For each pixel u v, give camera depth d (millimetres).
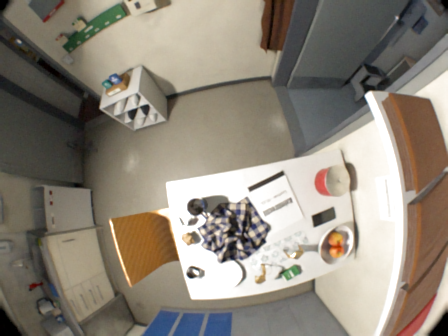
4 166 442
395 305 103
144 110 1365
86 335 424
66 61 675
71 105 1589
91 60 824
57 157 1212
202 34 966
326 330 547
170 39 943
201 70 1387
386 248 384
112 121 1747
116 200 1529
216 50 1162
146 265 751
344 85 1589
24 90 648
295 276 623
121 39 781
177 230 723
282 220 688
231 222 696
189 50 1105
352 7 494
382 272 366
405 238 149
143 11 574
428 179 133
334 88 1588
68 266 764
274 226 686
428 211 119
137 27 739
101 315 765
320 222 662
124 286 1303
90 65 865
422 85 177
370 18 515
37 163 894
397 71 1173
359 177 615
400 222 165
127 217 771
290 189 713
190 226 723
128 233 731
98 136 1729
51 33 380
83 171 1651
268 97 1617
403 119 161
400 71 1149
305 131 1510
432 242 99
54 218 893
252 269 655
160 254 912
